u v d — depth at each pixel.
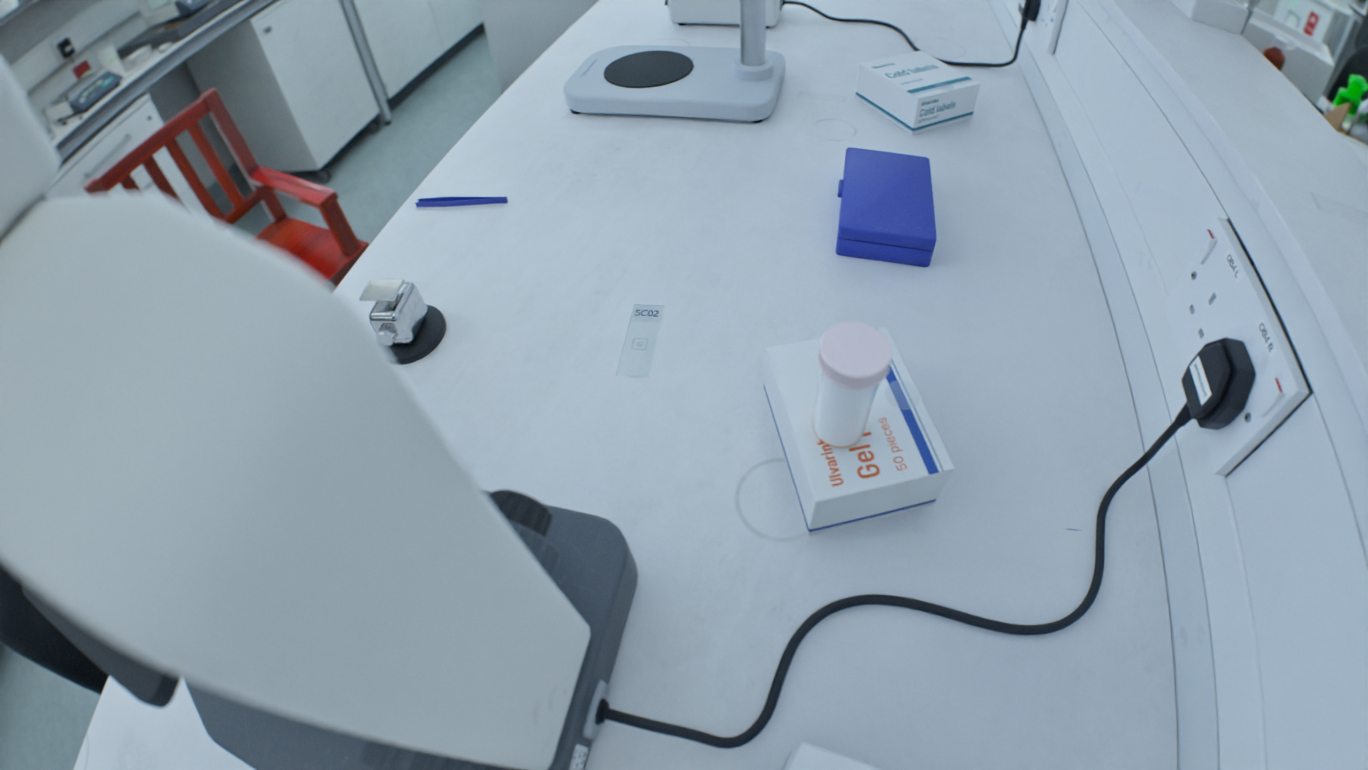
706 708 0.320
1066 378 0.450
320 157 2.299
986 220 0.577
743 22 0.669
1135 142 0.455
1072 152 0.607
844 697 0.319
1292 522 0.230
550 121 0.740
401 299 0.474
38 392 0.070
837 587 0.362
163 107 1.964
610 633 0.314
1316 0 2.112
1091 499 0.384
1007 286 0.517
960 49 0.854
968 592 0.352
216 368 0.089
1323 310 0.198
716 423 0.442
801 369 0.406
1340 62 2.064
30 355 0.071
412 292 0.484
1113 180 0.499
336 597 0.112
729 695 0.324
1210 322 0.322
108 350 0.080
